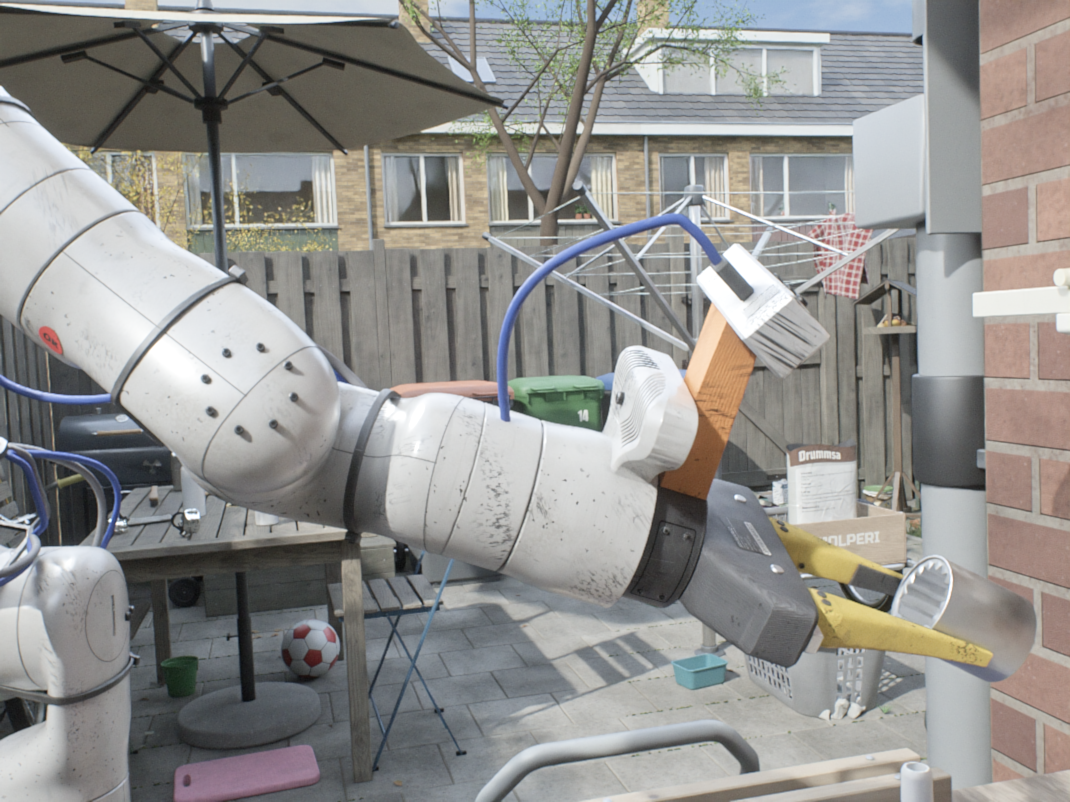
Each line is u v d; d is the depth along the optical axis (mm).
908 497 6738
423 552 3354
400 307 5825
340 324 5744
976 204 1050
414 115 3691
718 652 3863
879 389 6642
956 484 1087
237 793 2802
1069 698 909
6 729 3423
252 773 2904
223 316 390
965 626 452
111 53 3265
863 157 1142
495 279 5958
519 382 5418
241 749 3155
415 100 3571
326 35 2990
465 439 412
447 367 5912
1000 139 952
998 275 964
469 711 3401
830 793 740
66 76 3304
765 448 6500
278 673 3872
